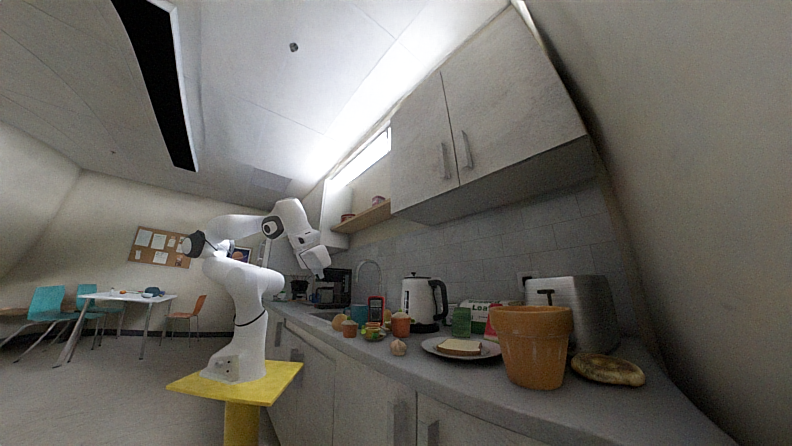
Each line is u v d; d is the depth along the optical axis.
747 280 0.130
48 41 1.104
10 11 1.007
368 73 1.514
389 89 1.650
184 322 3.091
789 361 0.137
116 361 1.717
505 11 1.024
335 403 0.617
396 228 1.446
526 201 0.794
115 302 2.542
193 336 3.112
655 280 0.331
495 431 0.262
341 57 1.391
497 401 0.256
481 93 0.707
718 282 0.154
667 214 0.209
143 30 1.012
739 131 0.100
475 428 0.285
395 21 1.158
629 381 0.228
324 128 2.097
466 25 1.149
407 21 1.155
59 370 1.468
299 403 0.844
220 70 1.424
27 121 1.727
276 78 1.536
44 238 2.206
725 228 0.128
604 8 0.167
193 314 2.815
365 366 0.541
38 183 2.054
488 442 0.263
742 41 0.089
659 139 0.172
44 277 2.139
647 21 0.126
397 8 1.085
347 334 0.645
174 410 1.201
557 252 0.670
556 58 0.604
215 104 1.738
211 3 0.985
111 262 2.624
